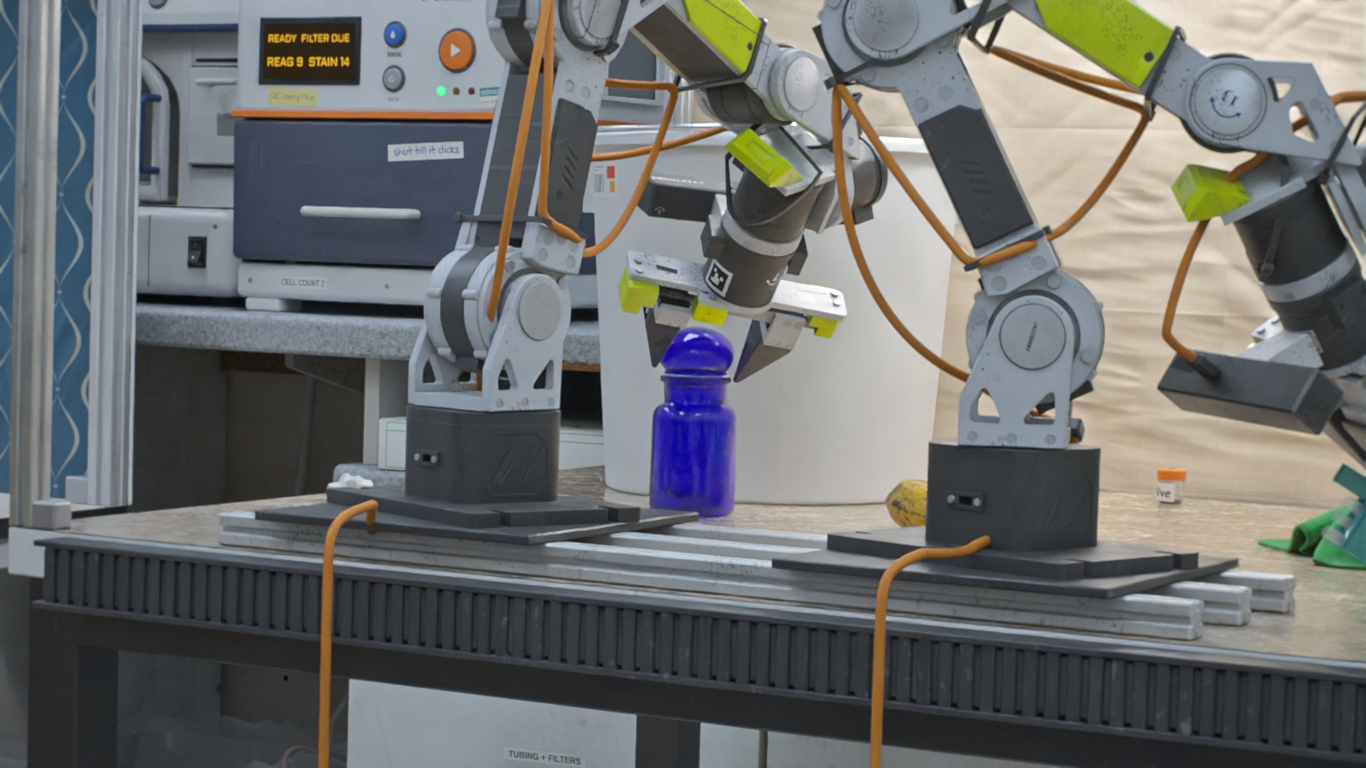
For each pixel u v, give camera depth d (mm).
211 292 3264
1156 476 2542
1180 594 1712
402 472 3055
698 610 1731
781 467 2351
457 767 3044
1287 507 2466
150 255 3297
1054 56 2580
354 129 3088
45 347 2026
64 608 1967
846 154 2139
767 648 1711
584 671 1770
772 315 2194
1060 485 1740
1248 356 1740
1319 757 1551
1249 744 1569
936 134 1739
